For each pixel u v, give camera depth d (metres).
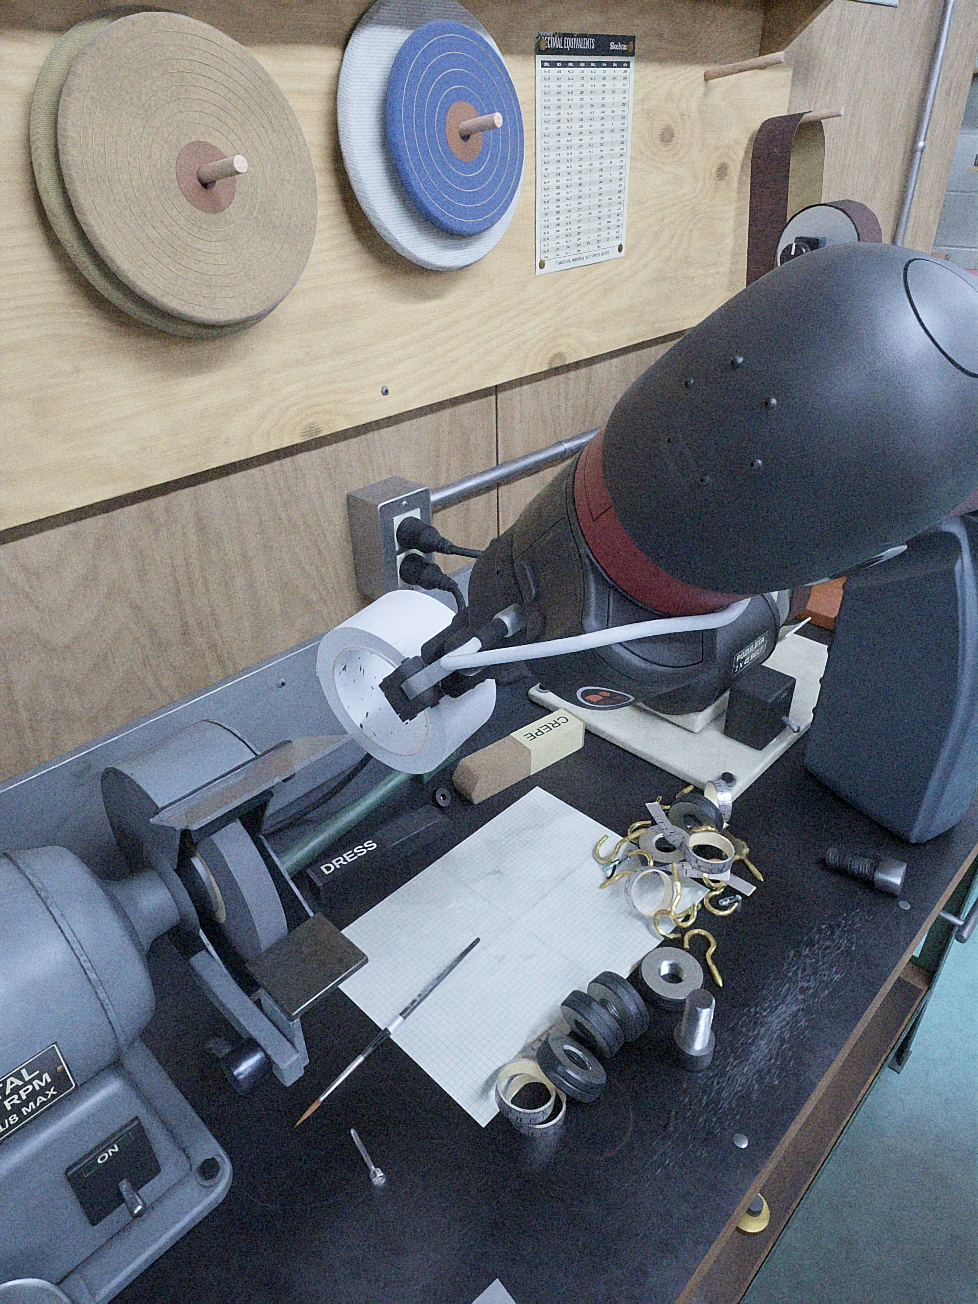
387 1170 0.573
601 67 0.821
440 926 0.745
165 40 0.512
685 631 0.321
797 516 0.243
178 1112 0.595
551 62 0.775
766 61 0.885
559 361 0.933
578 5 0.775
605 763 0.930
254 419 0.688
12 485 0.574
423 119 0.643
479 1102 0.610
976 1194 1.380
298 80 0.615
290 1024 0.470
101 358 0.586
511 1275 0.519
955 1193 1.382
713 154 0.998
